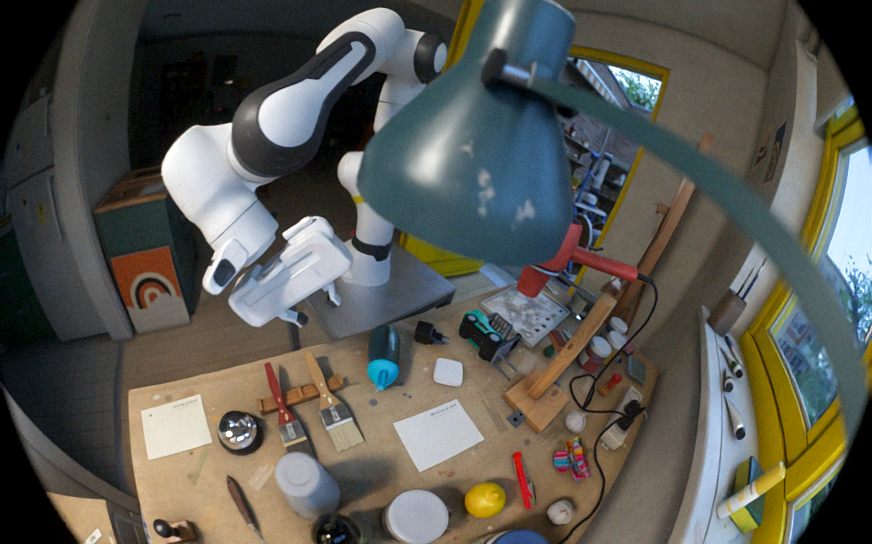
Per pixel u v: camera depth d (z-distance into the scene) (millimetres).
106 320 712
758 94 528
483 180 110
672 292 1286
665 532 147
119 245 733
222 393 374
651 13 795
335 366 519
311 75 225
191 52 2513
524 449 455
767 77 411
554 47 98
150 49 1847
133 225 763
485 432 476
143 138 2836
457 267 2316
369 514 299
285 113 204
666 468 284
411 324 685
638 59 1094
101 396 524
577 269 2904
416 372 565
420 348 626
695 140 992
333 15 2514
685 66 862
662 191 1244
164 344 984
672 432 368
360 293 787
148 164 2851
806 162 209
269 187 2667
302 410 415
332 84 249
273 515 244
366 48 282
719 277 699
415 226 122
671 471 262
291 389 442
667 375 668
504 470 411
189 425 293
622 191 1466
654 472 309
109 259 705
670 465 280
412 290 866
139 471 167
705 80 796
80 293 558
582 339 447
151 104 2593
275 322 1430
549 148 117
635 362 732
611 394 622
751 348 398
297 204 2785
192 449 264
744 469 124
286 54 3925
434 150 112
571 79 2624
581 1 1093
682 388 482
